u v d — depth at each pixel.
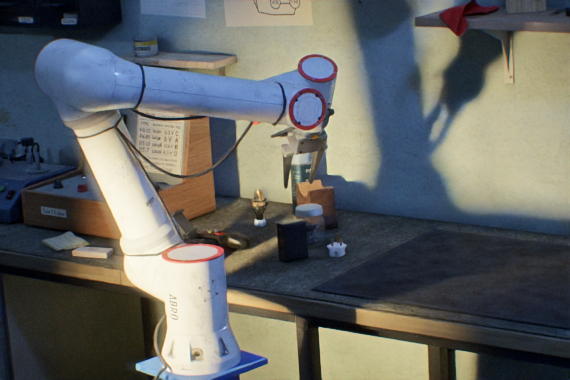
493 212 3.653
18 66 4.431
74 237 3.759
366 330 3.225
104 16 4.110
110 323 4.182
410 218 3.774
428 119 3.695
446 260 3.418
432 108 3.682
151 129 3.905
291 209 3.924
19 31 4.397
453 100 3.644
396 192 3.796
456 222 3.718
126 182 3.018
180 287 2.966
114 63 2.843
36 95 4.417
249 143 4.019
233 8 3.946
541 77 3.499
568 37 3.438
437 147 3.699
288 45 3.877
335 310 3.205
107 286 3.623
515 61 3.528
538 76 3.503
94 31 4.234
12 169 4.122
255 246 3.630
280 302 3.283
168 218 3.099
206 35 4.017
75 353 4.083
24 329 3.925
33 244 3.768
